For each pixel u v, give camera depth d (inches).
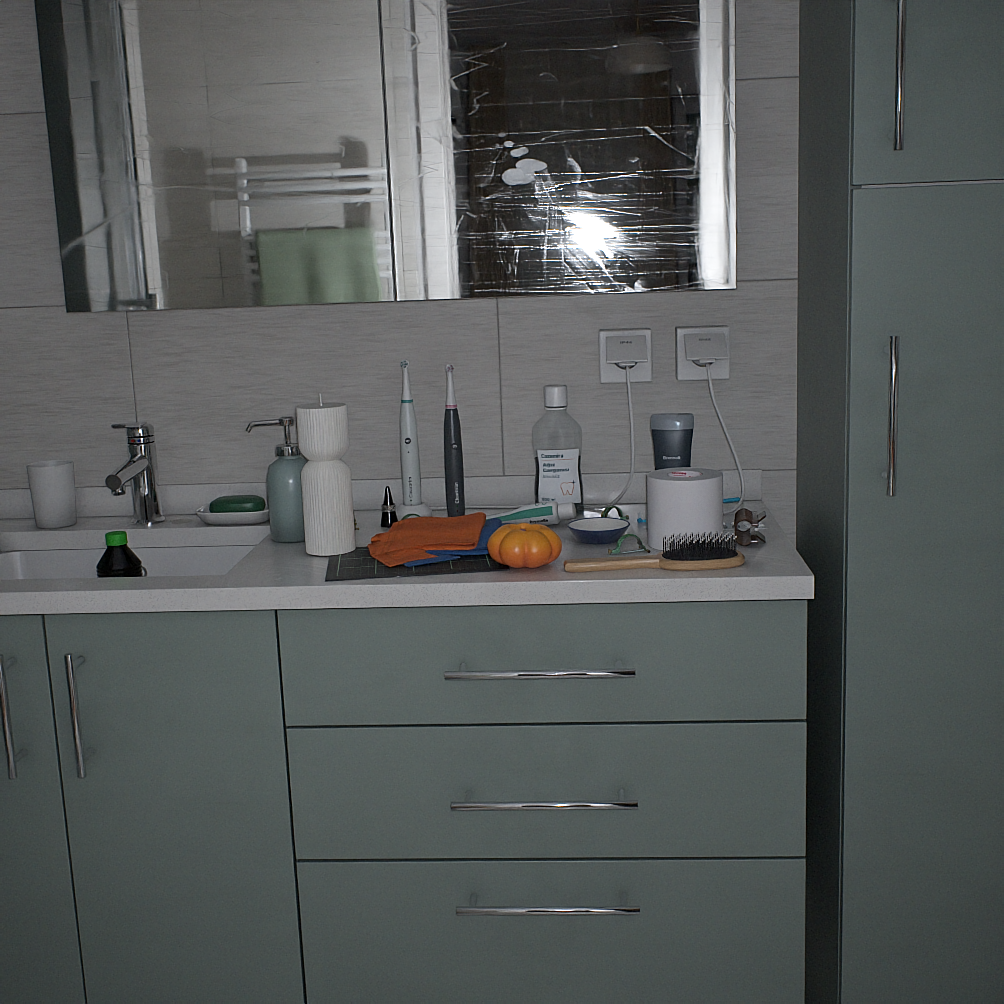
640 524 74.51
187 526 78.84
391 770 65.73
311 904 67.50
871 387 63.13
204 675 65.35
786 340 78.46
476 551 68.12
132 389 81.62
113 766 66.65
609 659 63.84
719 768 64.60
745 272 77.80
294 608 63.85
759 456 79.96
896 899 68.34
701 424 79.79
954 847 67.56
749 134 76.23
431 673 64.56
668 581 62.38
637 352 75.74
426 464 81.39
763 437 79.71
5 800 67.42
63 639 65.44
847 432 64.12
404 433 77.16
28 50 77.86
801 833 65.01
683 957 66.77
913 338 62.54
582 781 65.20
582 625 63.58
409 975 67.96
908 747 66.64
